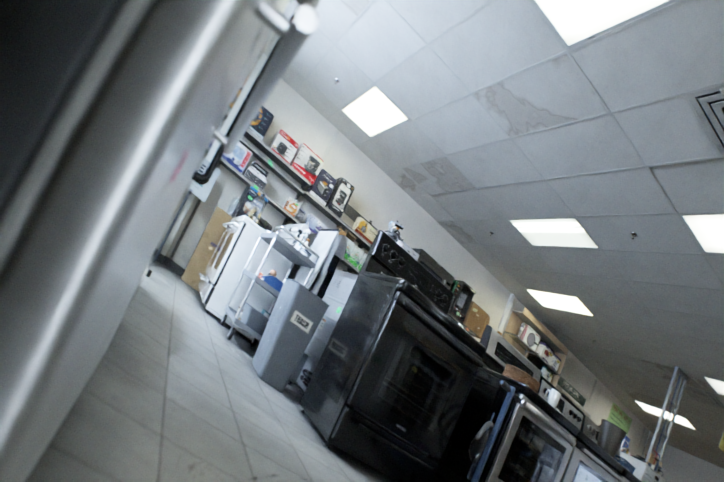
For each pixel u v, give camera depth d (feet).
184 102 1.124
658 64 8.993
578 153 13.110
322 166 22.479
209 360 8.231
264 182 20.007
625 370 26.356
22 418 0.984
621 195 13.385
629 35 8.888
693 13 7.707
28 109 0.955
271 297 15.267
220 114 3.059
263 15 1.538
